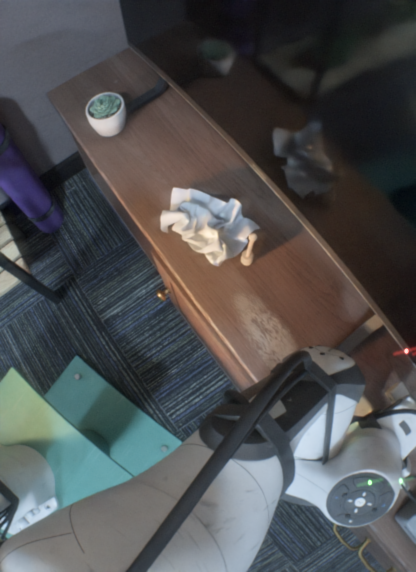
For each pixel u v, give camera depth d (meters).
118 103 0.750
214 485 0.219
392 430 0.429
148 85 0.847
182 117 0.813
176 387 1.177
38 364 1.197
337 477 0.330
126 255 1.312
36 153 1.201
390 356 0.650
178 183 0.760
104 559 0.140
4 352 1.207
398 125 0.340
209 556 0.172
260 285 0.695
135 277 1.288
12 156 0.939
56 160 1.298
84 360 1.203
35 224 1.286
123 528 0.163
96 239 1.332
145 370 1.194
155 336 1.227
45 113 1.084
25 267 1.045
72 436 0.699
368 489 0.313
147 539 0.161
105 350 1.213
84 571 0.130
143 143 0.792
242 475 0.229
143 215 0.739
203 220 0.706
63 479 0.669
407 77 0.289
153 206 0.745
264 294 0.690
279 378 0.194
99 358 1.205
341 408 0.372
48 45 0.877
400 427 0.430
